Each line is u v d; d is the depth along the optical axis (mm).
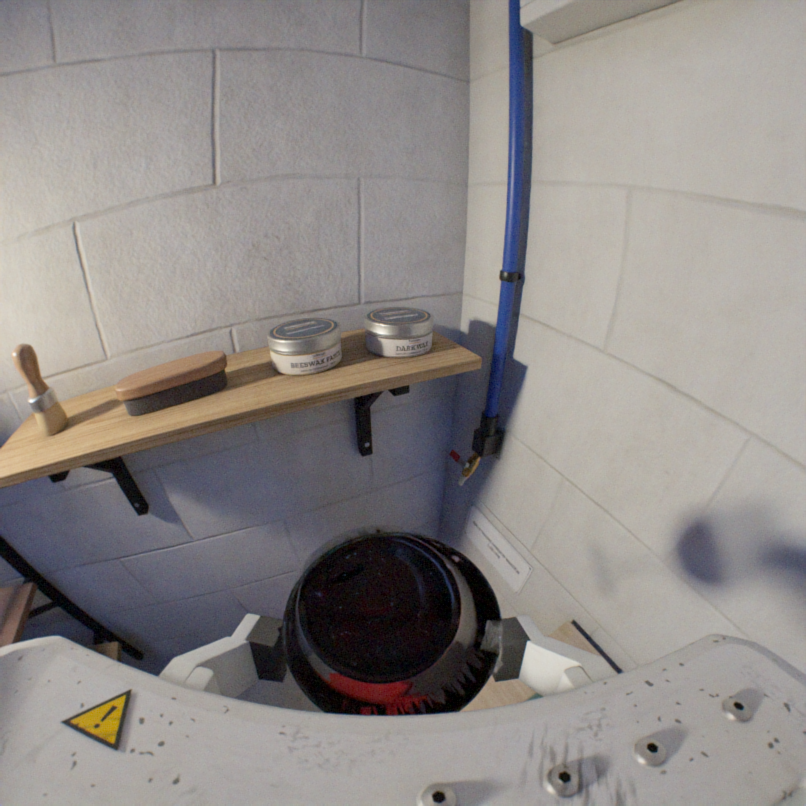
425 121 433
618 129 254
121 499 482
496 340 539
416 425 755
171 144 290
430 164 480
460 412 761
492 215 505
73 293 309
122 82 207
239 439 564
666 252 270
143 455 477
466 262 607
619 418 391
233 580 720
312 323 446
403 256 550
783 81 95
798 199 127
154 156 286
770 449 202
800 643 149
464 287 635
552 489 538
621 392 380
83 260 298
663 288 289
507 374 588
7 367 280
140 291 369
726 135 157
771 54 91
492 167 463
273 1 228
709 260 227
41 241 249
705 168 191
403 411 717
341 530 809
